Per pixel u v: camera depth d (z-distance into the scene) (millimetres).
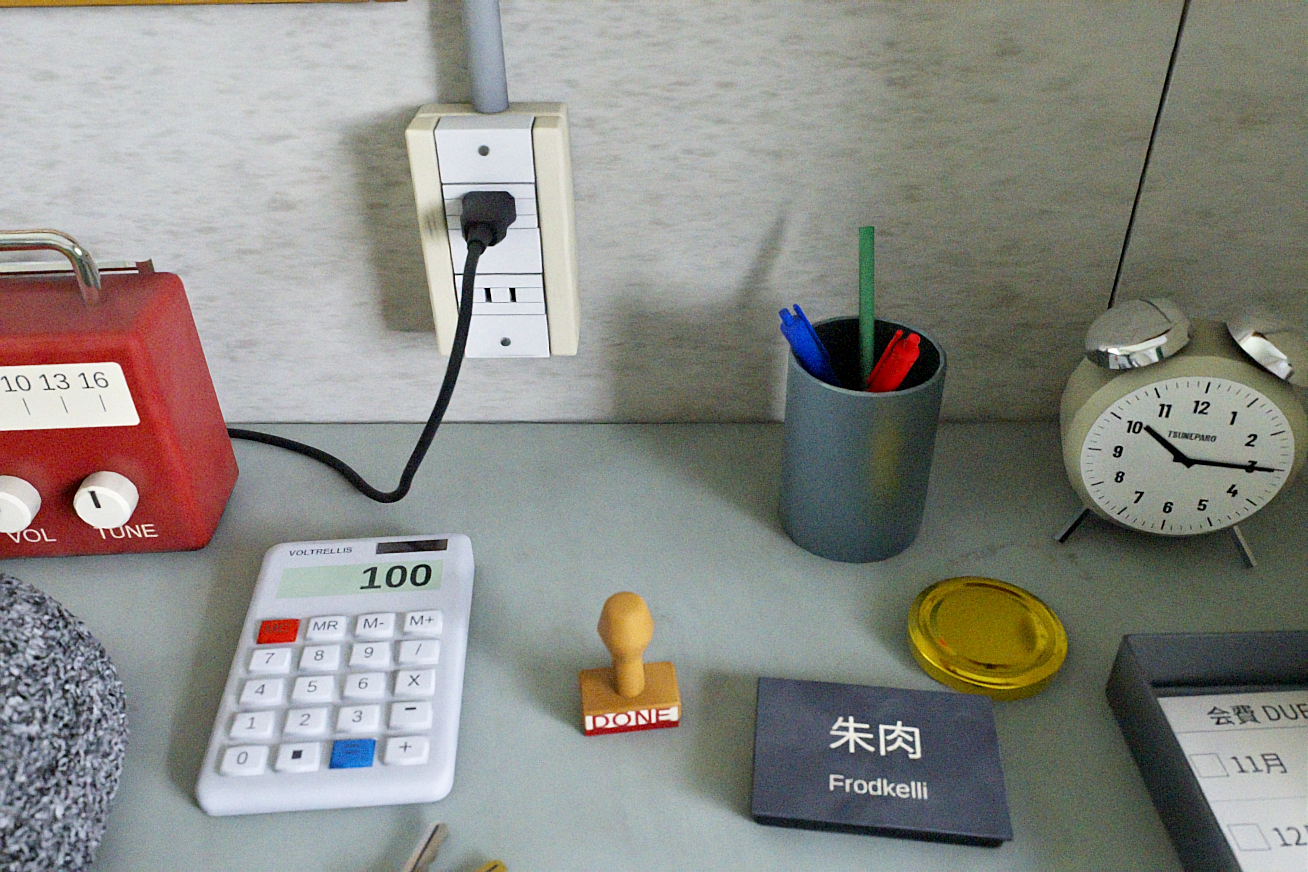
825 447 510
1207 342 491
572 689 482
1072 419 518
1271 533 557
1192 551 547
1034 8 515
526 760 451
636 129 554
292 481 609
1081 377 527
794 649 499
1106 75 533
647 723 461
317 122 556
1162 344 480
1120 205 571
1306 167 557
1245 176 560
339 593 509
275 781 430
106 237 596
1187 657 461
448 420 662
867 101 543
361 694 460
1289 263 588
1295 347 474
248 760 435
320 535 571
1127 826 420
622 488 598
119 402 503
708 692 479
